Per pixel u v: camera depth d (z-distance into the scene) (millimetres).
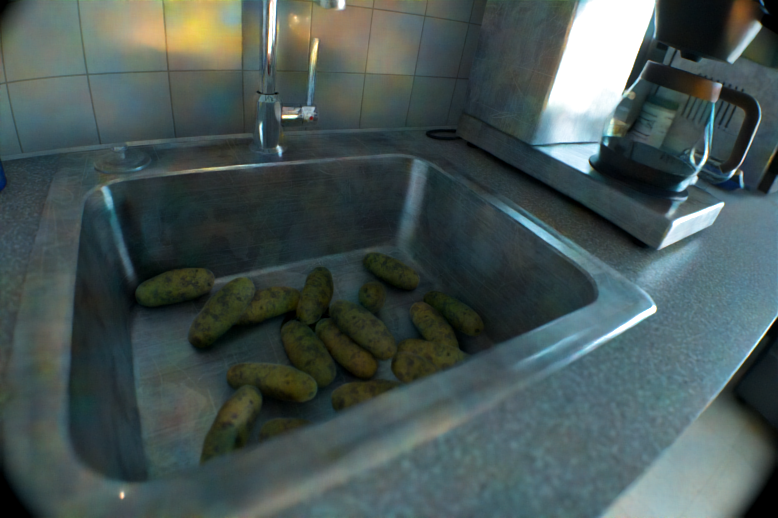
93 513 163
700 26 394
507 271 506
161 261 508
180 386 415
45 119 443
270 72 491
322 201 592
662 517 1026
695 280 436
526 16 542
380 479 208
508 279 506
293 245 605
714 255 501
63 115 453
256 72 553
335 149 598
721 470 1166
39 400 204
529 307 483
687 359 320
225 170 494
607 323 341
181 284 502
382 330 454
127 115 495
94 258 378
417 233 662
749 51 1382
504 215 500
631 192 490
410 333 535
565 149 603
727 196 745
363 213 644
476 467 221
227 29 501
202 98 534
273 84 503
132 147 502
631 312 360
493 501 205
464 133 699
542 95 550
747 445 1255
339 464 208
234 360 456
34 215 353
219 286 556
